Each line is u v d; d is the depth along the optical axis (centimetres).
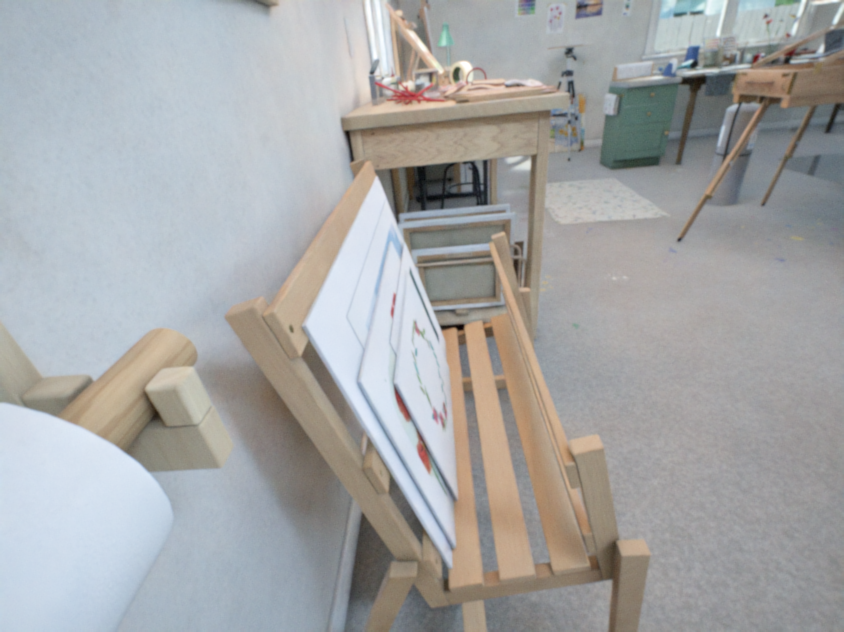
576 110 446.7
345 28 139.6
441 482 64.9
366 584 92.7
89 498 14.0
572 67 449.1
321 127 100.3
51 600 12.1
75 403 19.4
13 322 25.7
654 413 127.8
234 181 55.2
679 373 142.2
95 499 14.1
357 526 102.4
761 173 335.5
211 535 44.4
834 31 362.7
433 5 421.7
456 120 124.7
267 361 36.6
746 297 179.3
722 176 214.6
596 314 178.9
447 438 74.5
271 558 57.7
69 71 31.1
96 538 13.8
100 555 13.8
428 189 392.8
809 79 174.5
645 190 325.5
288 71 79.7
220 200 51.3
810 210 257.7
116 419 19.5
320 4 108.2
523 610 85.5
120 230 34.9
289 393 38.6
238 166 56.6
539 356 157.5
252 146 61.5
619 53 441.9
